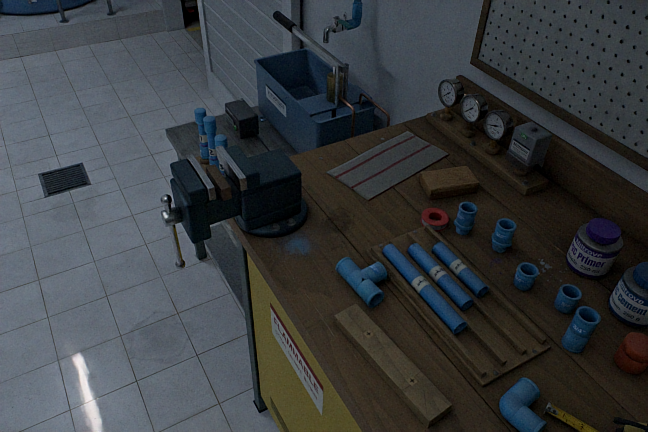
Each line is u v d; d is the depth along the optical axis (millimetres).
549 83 1121
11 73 3358
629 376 835
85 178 2611
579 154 1115
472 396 802
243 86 2711
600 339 884
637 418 784
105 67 3452
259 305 1312
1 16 3614
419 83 1533
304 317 901
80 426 1695
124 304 2052
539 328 898
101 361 1867
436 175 1152
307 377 1137
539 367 842
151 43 3729
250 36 2420
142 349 1906
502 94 1273
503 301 912
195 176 932
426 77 1498
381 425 765
